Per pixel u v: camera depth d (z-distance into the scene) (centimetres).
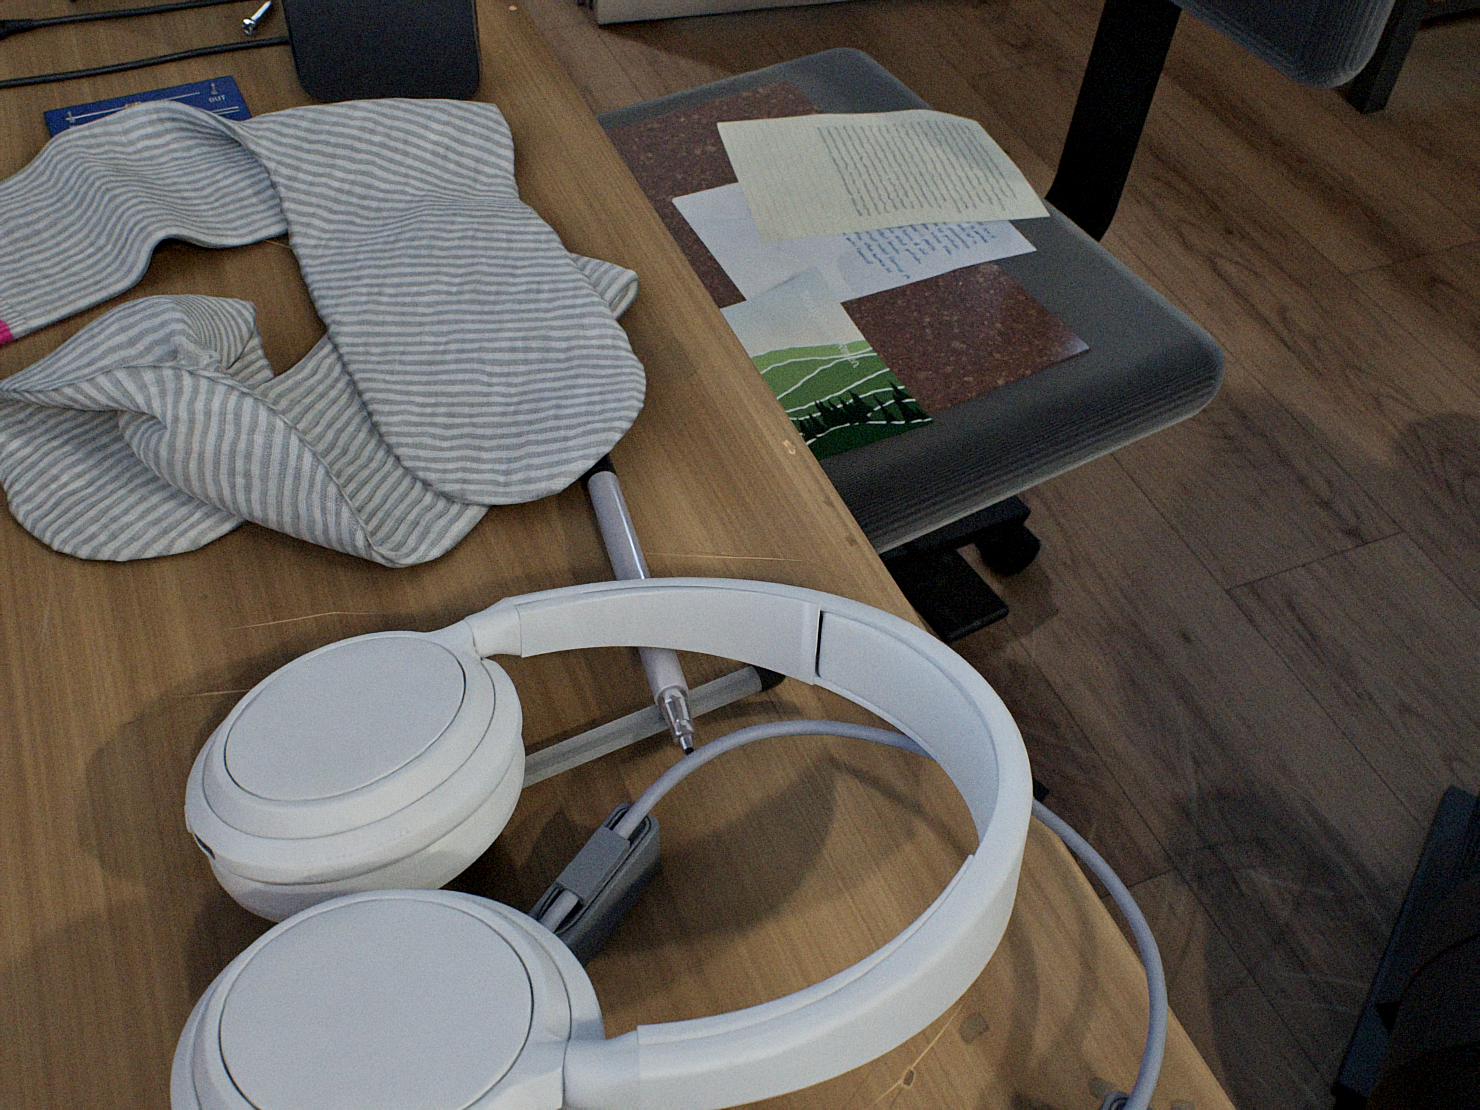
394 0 56.5
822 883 36.8
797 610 37.5
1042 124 199.9
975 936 28.5
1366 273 180.1
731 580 38.4
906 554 131.4
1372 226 186.9
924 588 91.5
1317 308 175.1
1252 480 154.8
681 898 36.4
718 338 50.8
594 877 33.7
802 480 46.3
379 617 41.9
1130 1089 33.6
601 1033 27.4
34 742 38.6
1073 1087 33.6
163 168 55.0
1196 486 153.9
